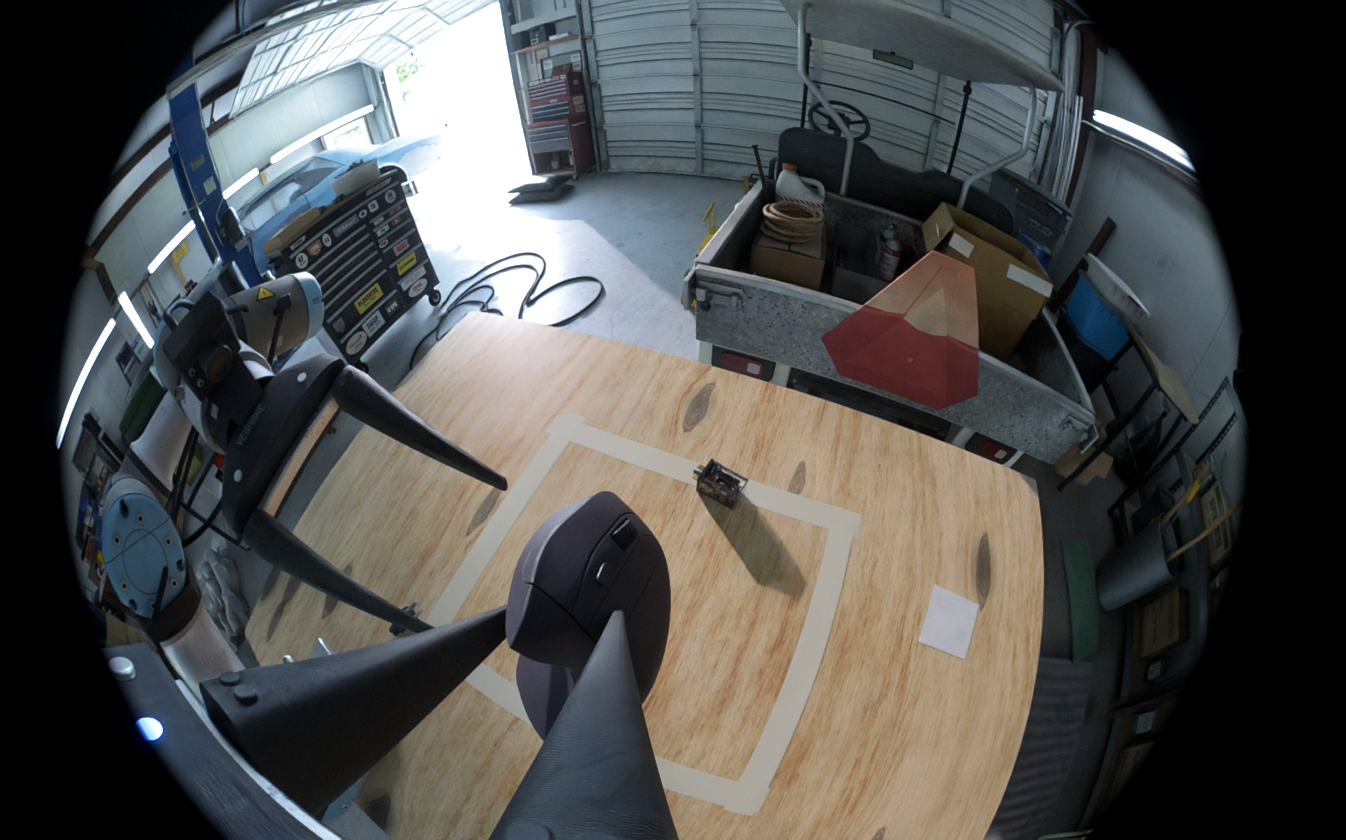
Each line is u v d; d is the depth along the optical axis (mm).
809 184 1049
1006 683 236
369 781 208
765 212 957
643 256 2359
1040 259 1432
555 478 486
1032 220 1497
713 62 2424
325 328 1440
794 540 413
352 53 2080
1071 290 1735
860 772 229
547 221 2956
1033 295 606
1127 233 804
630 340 1825
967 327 526
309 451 128
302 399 120
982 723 215
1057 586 814
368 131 3903
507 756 269
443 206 4013
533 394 581
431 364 655
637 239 2536
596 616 107
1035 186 1285
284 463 112
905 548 385
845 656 320
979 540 369
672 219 2747
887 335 642
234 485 86
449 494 477
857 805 201
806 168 1106
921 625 322
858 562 385
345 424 1643
